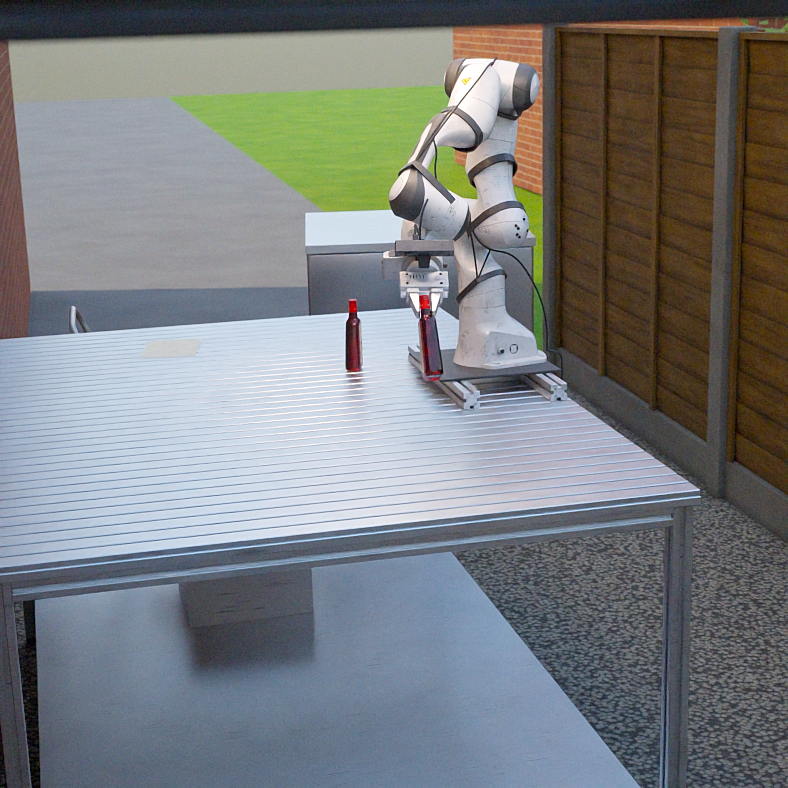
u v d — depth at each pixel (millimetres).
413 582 4138
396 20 665
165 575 2548
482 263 3490
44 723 3380
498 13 673
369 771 3130
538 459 2952
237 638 3805
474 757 3175
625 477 2828
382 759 3178
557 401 3377
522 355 3537
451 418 3258
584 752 3183
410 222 3220
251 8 658
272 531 2591
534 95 3340
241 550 2553
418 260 3112
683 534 2779
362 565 4273
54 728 3355
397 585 4120
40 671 3647
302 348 3961
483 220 3409
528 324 5216
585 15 681
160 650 3747
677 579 2789
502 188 3421
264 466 2957
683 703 2859
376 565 4270
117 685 3560
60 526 2646
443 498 2740
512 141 3439
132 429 3242
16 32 634
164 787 3089
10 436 3214
